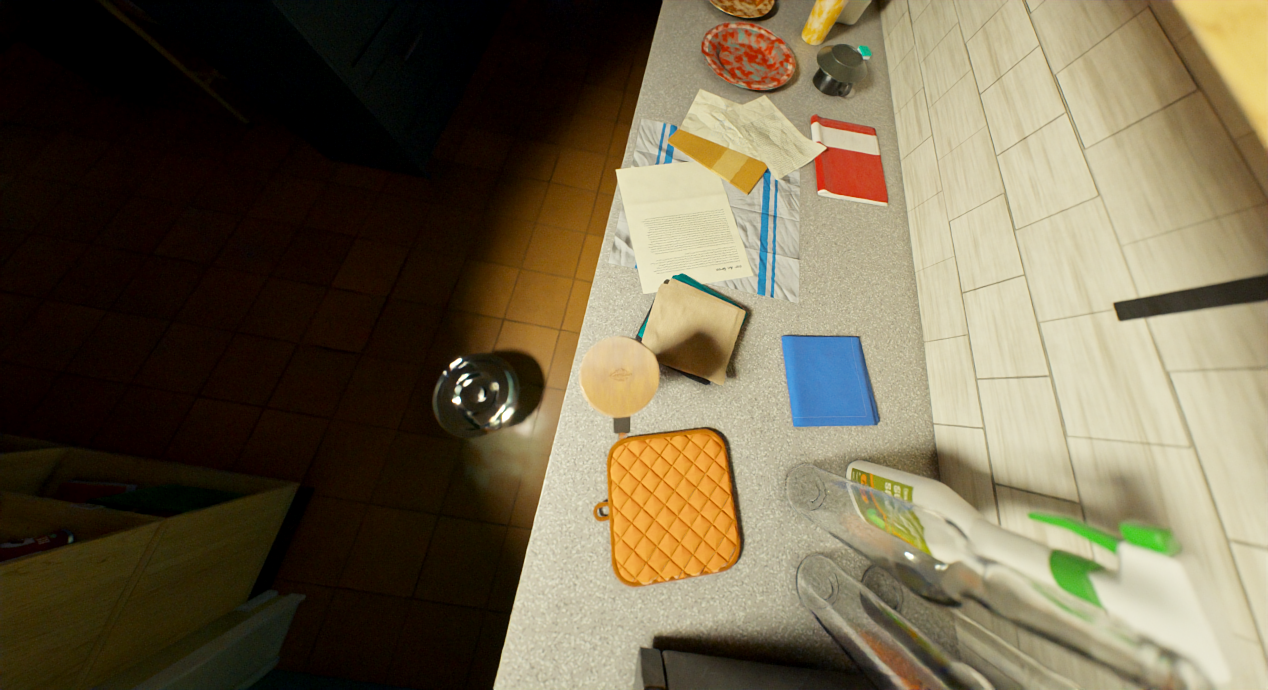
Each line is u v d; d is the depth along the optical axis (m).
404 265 1.357
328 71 0.989
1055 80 0.372
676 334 0.420
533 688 0.315
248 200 1.372
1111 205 0.307
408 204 1.447
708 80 0.611
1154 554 0.173
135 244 1.265
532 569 0.345
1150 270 0.275
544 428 1.220
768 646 0.347
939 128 0.526
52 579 0.571
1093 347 0.303
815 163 0.567
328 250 1.342
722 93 0.604
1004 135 0.420
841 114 0.623
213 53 0.989
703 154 0.543
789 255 0.504
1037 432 0.333
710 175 0.536
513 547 1.094
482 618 1.026
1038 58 0.394
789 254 0.505
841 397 0.437
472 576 1.057
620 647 0.333
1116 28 0.324
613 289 0.456
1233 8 0.129
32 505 0.691
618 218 0.493
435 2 1.318
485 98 1.686
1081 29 0.354
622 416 0.284
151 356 1.150
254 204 1.370
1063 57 0.367
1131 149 0.299
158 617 0.731
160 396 1.115
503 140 1.613
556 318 1.358
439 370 1.243
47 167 1.323
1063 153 0.353
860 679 0.329
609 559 0.356
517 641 0.325
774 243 0.509
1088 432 0.296
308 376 1.187
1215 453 0.229
